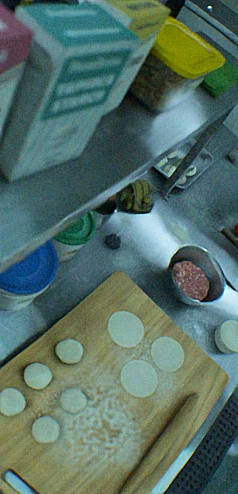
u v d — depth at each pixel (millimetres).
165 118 592
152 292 945
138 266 983
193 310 949
